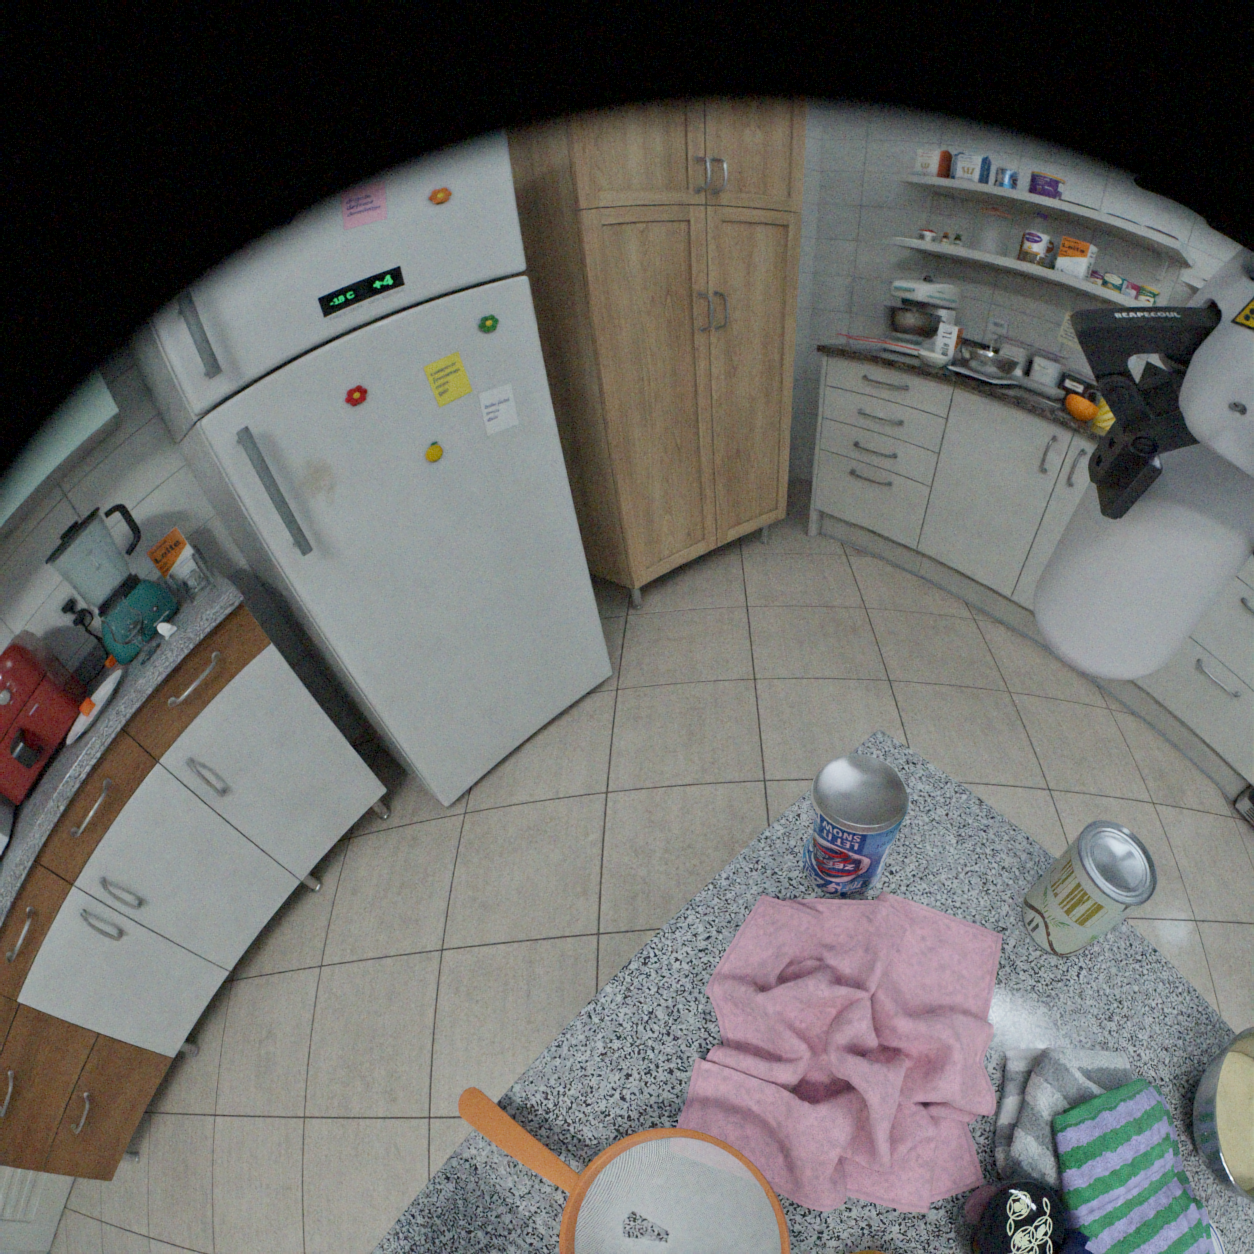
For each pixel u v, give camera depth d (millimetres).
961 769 1452
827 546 1771
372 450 478
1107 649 199
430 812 1406
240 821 929
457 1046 1234
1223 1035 450
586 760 1444
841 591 1674
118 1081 901
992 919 474
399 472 558
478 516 768
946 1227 408
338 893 1342
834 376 1040
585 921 1315
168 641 507
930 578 1698
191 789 757
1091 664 214
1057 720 1528
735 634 1591
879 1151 384
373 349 290
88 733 461
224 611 551
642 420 943
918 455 1199
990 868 487
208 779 784
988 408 902
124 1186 1084
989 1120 429
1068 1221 363
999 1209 343
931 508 1370
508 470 717
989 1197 351
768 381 1014
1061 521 1119
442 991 1268
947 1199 413
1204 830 1442
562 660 1287
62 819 479
